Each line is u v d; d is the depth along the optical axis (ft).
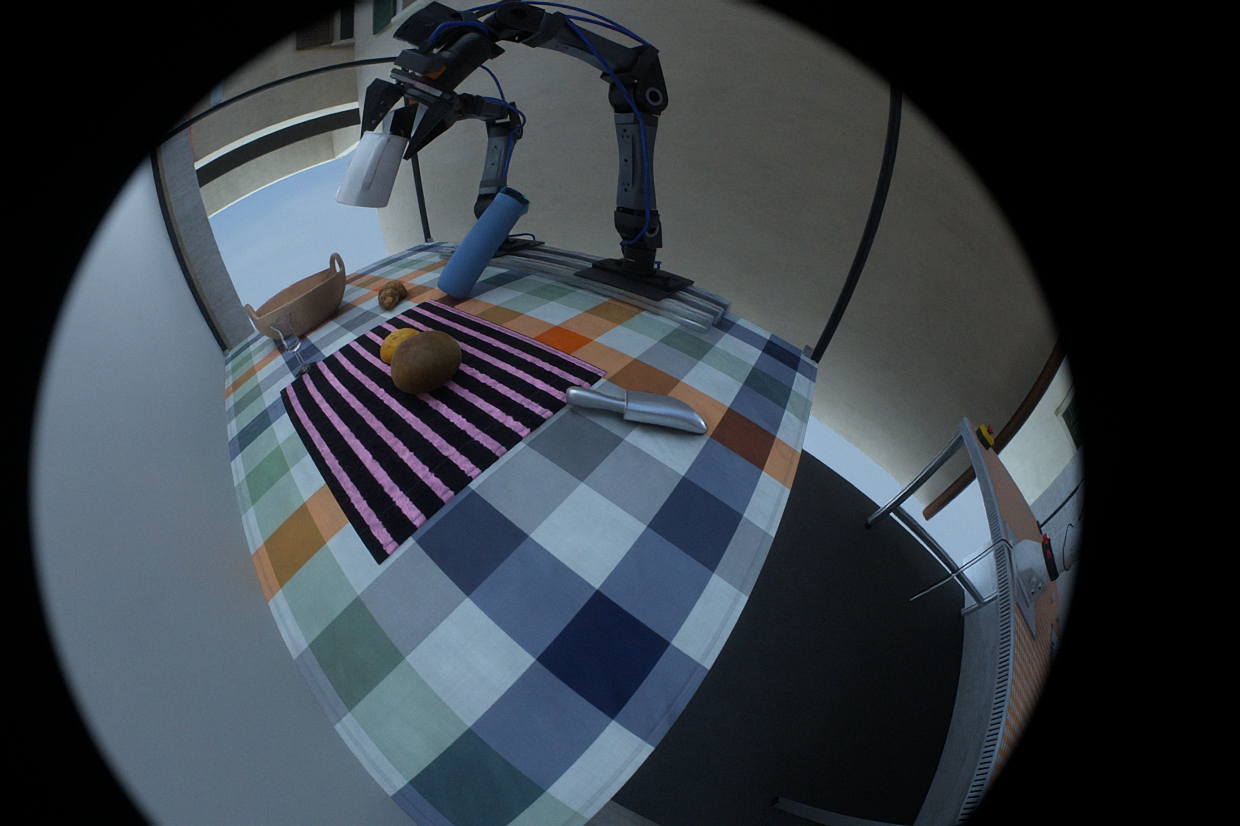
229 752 0.212
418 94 0.494
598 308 1.728
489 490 1.003
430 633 0.752
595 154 4.069
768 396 1.298
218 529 0.696
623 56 0.482
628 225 1.461
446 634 0.753
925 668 2.270
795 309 4.199
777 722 2.507
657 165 3.694
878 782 1.500
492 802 0.508
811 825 1.508
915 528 3.016
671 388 1.292
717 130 2.518
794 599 3.358
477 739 0.603
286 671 0.586
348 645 0.713
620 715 0.639
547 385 1.270
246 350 1.920
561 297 1.823
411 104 0.710
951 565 2.521
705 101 2.119
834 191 2.134
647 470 1.044
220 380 1.517
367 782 0.474
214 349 1.629
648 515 0.949
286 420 1.251
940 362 2.444
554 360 1.374
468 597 0.812
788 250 3.517
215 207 6.547
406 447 1.093
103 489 0.182
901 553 3.522
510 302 1.790
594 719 0.636
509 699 0.665
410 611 0.783
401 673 0.686
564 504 0.973
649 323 1.634
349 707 0.614
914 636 2.653
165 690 0.167
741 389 1.314
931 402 2.971
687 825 1.940
